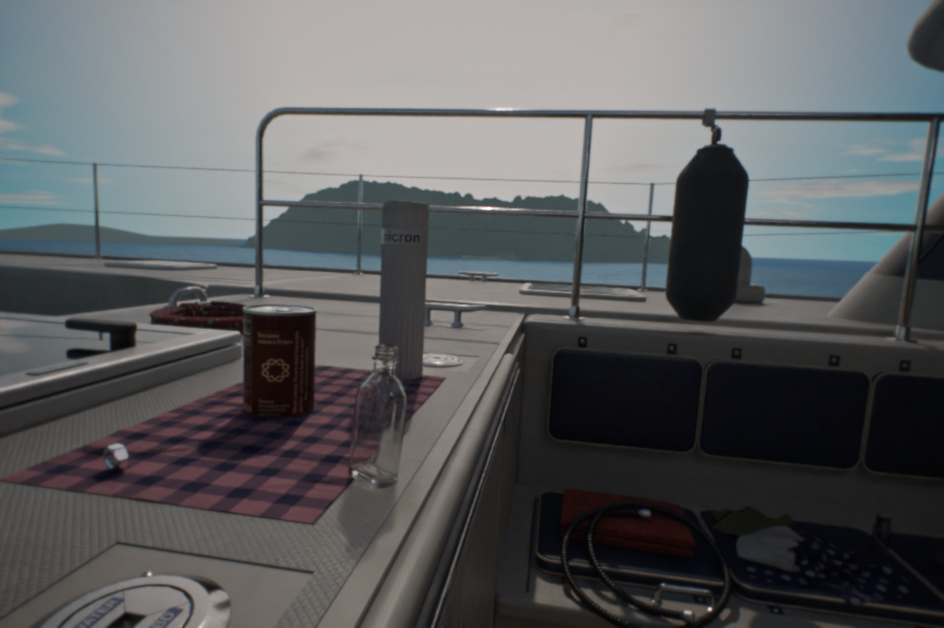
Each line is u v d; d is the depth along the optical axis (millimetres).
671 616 1005
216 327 1024
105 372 588
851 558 1172
